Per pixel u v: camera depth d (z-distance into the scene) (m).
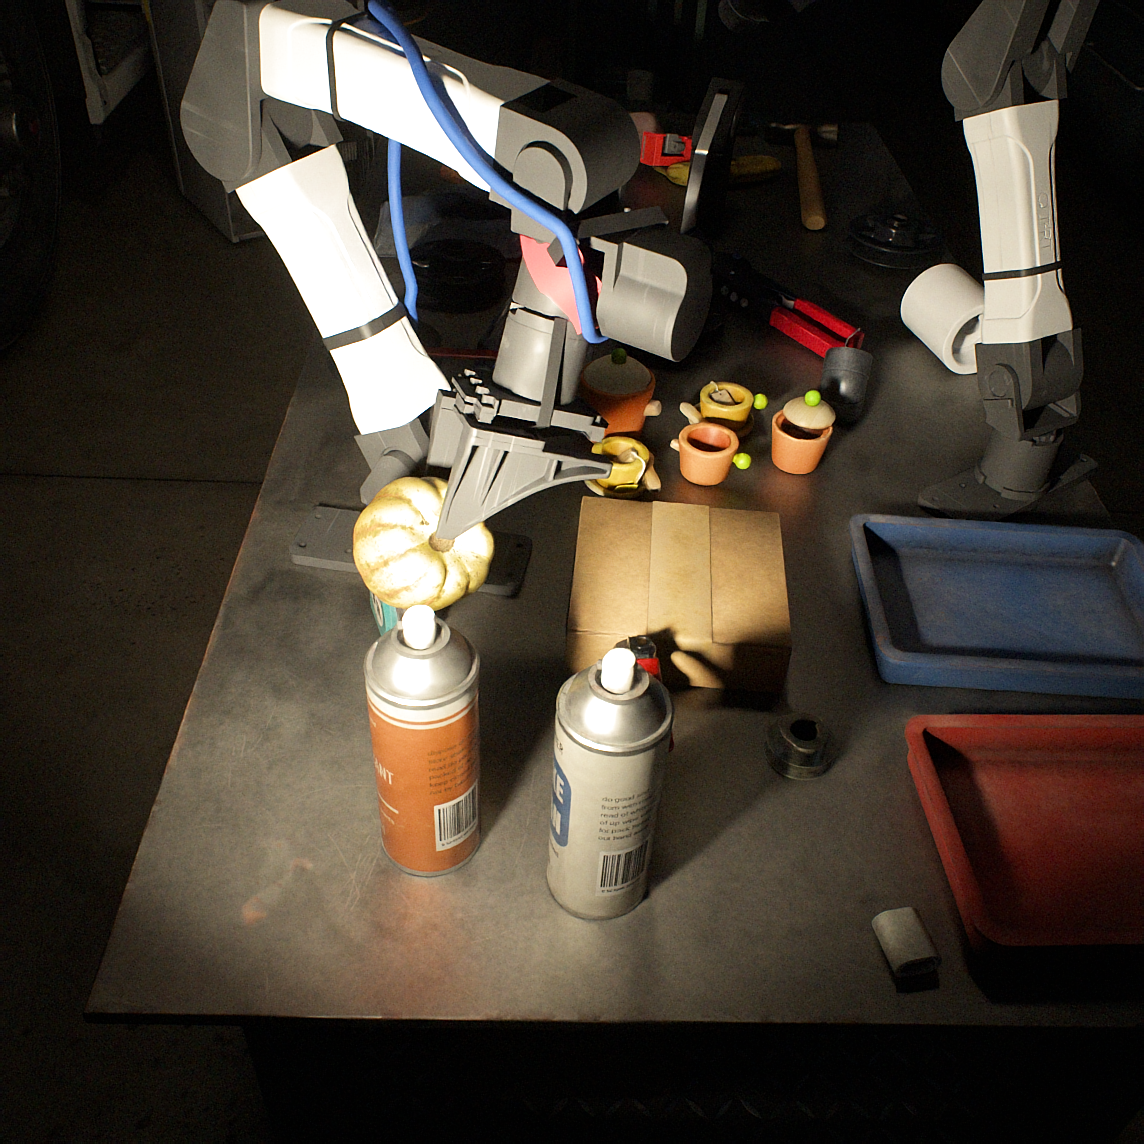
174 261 3.260
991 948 0.687
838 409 1.151
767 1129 1.170
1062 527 0.987
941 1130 1.178
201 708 0.824
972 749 0.818
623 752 0.601
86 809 1.795
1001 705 0.868
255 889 0.712
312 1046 0.795
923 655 0.855
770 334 1.302
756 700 0.859
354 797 0.770
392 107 0.693
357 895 0.712
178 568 2.245
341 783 0.779
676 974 0.682
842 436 1.145
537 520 1.014
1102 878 0.746
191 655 2.064
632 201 1.576
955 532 0.983
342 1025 0.656
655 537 0.922
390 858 0.731
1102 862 0.756
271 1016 0.650
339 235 0.794
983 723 0.804
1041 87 0.949
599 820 0.640
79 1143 1.411
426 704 0.619
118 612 2.141
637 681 0.614
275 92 0.722
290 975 0.669
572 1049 1.112
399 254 0.819
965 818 0.778
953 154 4.258
